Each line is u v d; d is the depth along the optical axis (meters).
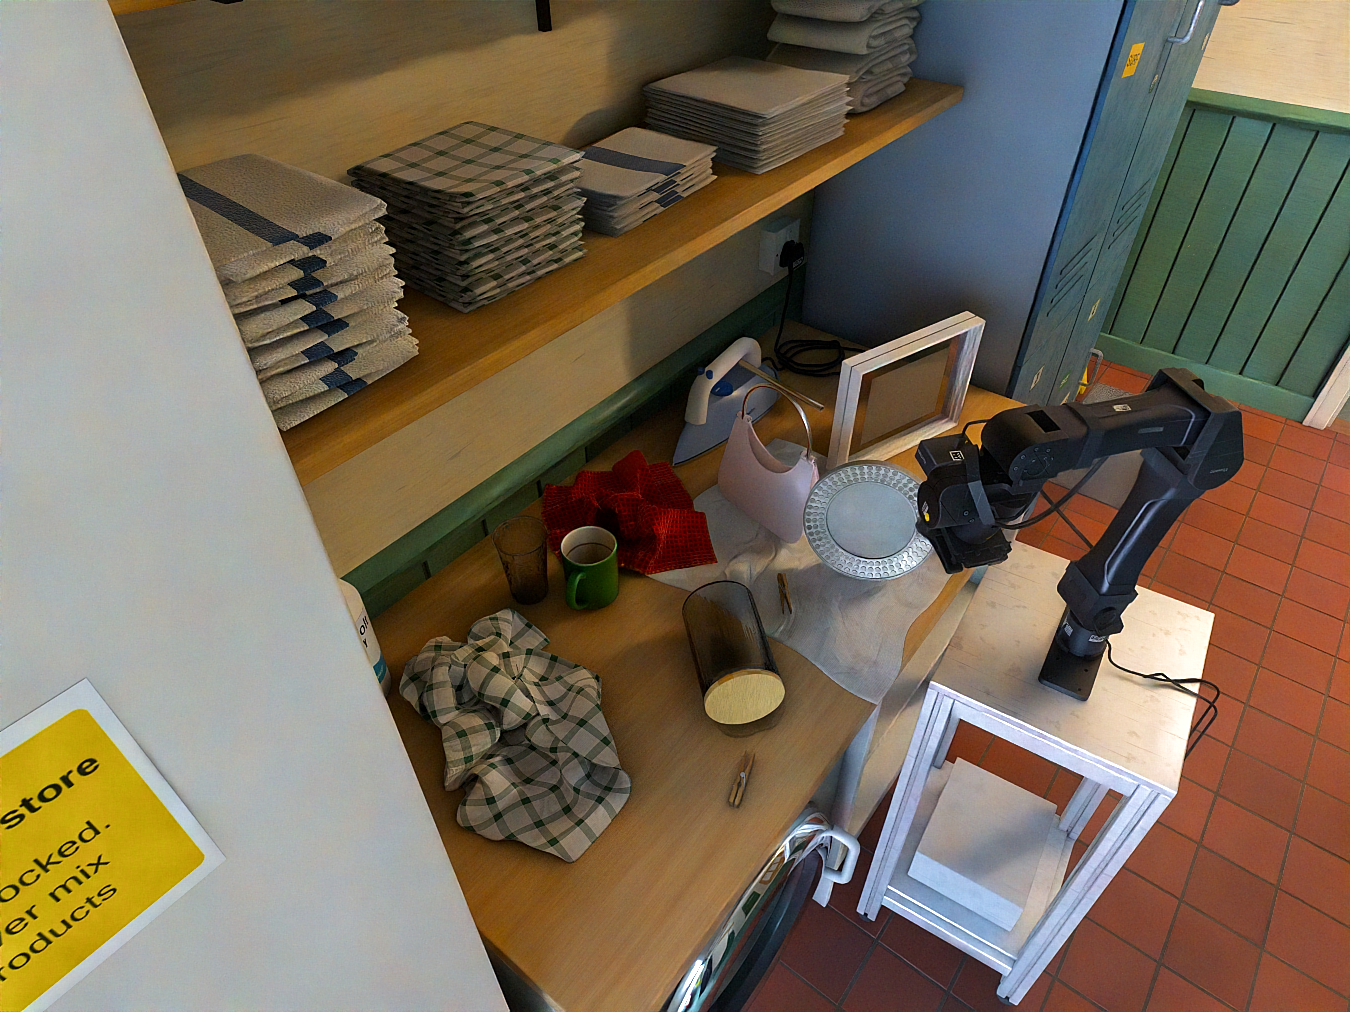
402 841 0.508
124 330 0.266
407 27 0.880
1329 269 2.761
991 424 0.959
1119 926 1.744
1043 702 1.195
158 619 0.317
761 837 0.954
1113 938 1.726
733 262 1.578
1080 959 1.697
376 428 0.680
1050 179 1.367
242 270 0.583
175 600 0.320
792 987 1.662
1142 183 1.786
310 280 0.633
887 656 1.143
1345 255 2.715
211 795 0.374
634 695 1.099
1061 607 1.328
